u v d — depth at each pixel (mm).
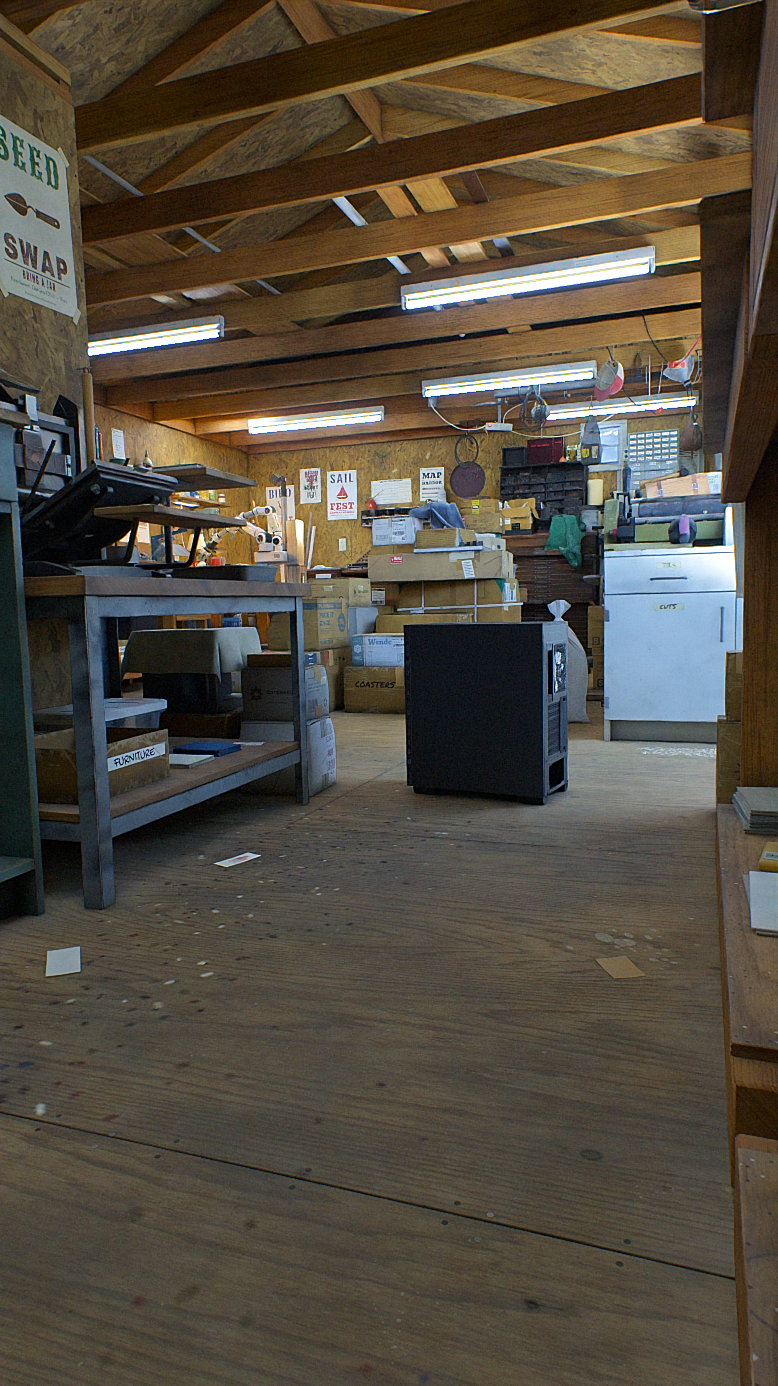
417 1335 667
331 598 4646
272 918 1559
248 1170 865
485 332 7750
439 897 1649
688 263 5700
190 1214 805
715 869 1782
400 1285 715
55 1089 1020
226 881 1777
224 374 6211
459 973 1309
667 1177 840
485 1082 1011
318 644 4511
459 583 5356
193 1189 839
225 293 4687
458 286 4321
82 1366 648
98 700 1609
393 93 4887
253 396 6817
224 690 2761
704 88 534
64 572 1842
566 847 1965
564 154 4750
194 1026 1164
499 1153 882
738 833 1309
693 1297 698
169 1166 874
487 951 1389
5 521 1534
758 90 487
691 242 3992
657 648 3306
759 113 468
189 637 2603
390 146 3199
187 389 6325
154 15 3981
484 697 2415
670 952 1370
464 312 4980
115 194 4994
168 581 1779
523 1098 977
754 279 484
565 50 3898
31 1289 722
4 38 2318
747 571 1450
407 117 5019
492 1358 646
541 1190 825
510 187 5449
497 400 6775
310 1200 819
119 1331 678
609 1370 634
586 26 2380
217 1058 1080
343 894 1680
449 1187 832
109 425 6674
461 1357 647
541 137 3017
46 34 3873
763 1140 591
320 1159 879
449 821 2223
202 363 5585
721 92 538
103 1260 752
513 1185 833
